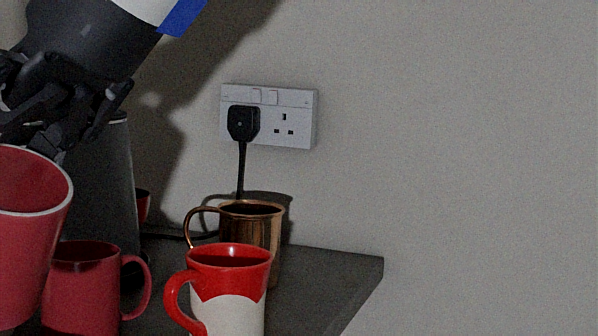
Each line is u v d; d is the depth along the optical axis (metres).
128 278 1.011
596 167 1.113
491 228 1.171
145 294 0.900
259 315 0.845
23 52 0.474
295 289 1.058
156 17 0.475
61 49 0.467
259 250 0.880
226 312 0.822
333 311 0.985
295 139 1.207
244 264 0.890
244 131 1.206
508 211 1.159
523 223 1.156
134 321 0.922
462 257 1.191
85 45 0.467
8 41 1.316
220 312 0.822
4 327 0.539
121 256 0.875
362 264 1.181
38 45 0.469
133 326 0.907
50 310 0.823
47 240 0.519
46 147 0.562
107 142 0.989
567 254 1.144
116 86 0.561
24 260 0.513
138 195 1.251
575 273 1.144
